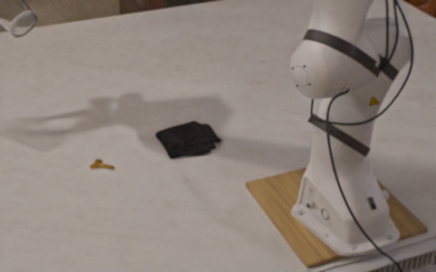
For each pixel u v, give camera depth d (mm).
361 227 1149
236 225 1317
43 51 1976
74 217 1334
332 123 1197
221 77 1845
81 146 1550
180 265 1222
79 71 1869
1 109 1690
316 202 1284
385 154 1531
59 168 1476
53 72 1863
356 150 1216
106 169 1474
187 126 1590
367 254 1250
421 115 1679
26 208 1357
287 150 1542
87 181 1436
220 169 1477
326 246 1249
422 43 2042
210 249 1258
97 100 1732
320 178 1265
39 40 2041
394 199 1371
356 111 1198
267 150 1541
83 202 1375
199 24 2153
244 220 1330
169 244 1269
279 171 1472
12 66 1892
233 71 1876
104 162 1496
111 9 2773
